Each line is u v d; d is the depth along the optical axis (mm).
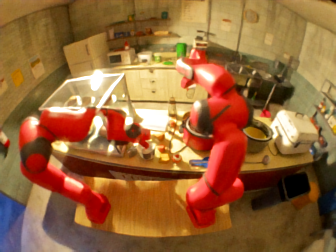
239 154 313
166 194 774
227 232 1162
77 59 1959
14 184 906
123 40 2384
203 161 933
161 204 727
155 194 773
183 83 812
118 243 1078
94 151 962
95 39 1882
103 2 1658
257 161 909
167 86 2550
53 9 1164
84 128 383
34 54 1254
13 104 1033
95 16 1885
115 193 764
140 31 2146
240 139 310
